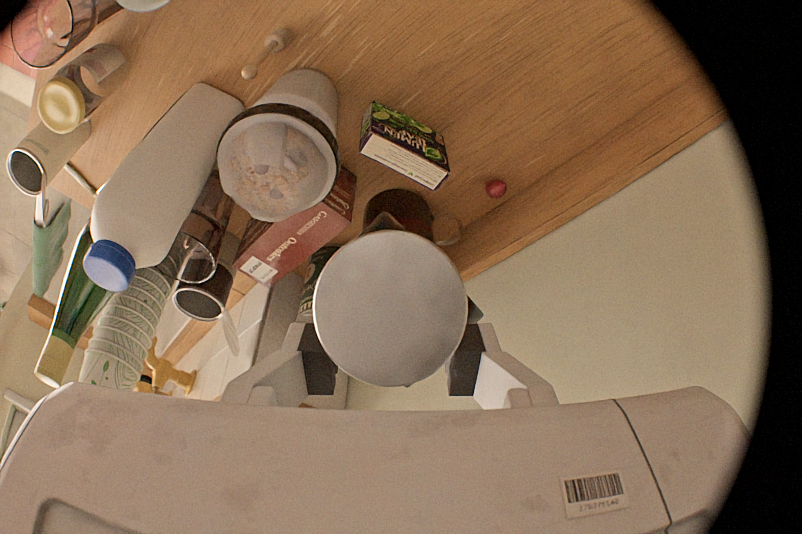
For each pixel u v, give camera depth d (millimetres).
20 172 340
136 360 417
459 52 305
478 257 442
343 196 409
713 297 200
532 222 391
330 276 102
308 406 505
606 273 309
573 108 323
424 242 98
